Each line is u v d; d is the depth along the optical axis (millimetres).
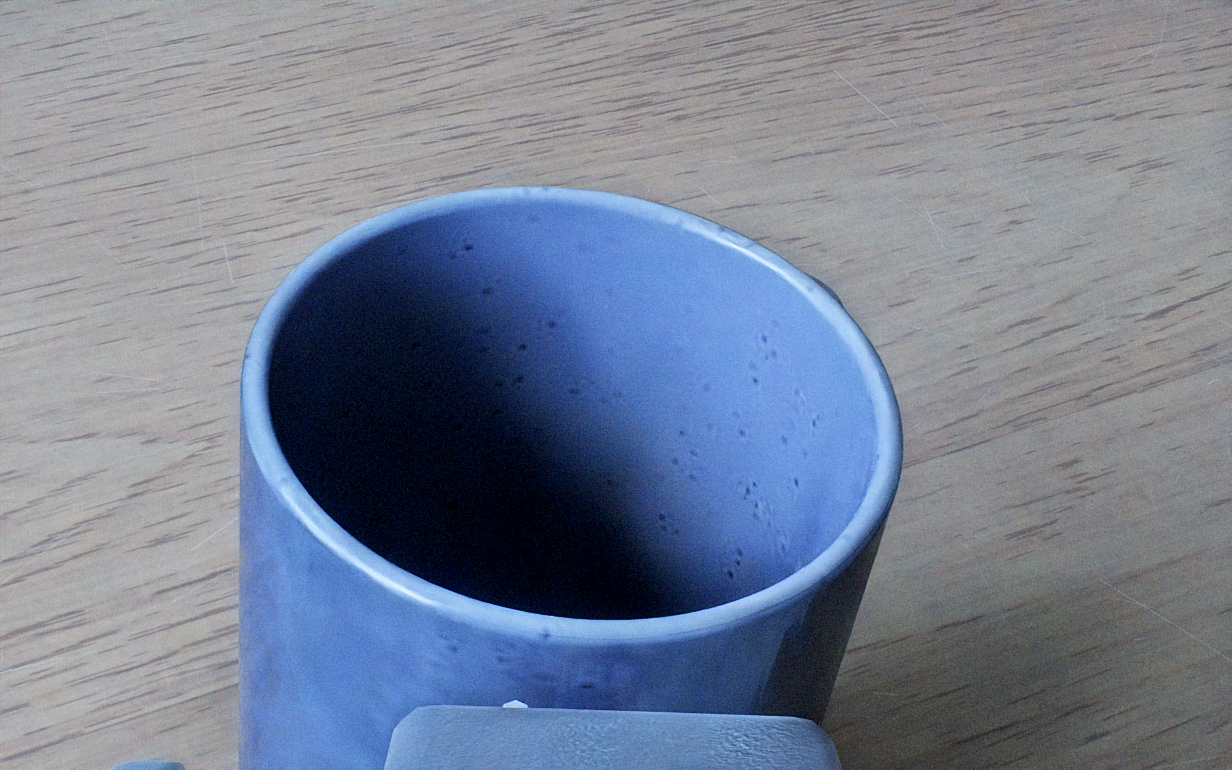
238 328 437
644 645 254
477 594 363
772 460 321
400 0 531
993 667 395
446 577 358
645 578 354
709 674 261
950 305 470
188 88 494
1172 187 512
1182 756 384
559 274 321
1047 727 386
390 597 255
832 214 488
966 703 387
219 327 437
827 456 306
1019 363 458
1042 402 450
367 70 508
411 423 331
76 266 445
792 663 271
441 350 325
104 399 418
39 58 496
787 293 306
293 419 303
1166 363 464
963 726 384
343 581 259
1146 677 397
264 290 446
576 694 258
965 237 488
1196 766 383
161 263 449
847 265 476
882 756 376
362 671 267
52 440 408
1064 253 488
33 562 386
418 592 254
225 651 376
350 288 303
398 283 311
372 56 512
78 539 391
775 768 148
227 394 423
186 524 397
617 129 502
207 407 419
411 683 263
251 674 296
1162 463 441
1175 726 389
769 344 313
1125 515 428
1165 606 411
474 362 329
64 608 379
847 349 297
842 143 509
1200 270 490
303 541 262
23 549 388
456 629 254
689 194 488
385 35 519
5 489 398
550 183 484
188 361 428
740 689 267
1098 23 562
